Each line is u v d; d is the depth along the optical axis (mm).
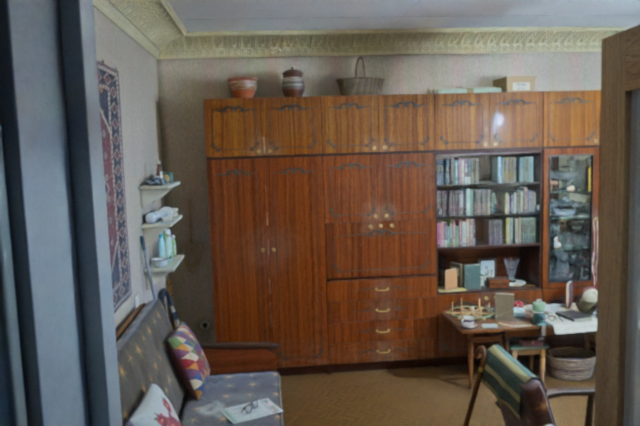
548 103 4709
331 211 4635
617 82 1185
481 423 3854
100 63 3081
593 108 4744
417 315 4784
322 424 3917
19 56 273
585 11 4243
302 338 4717
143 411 2450
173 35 4481
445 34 4810
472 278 4876
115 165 3311
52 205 309
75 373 333
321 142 4579
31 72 287
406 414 4023
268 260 4629
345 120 4578
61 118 328
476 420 3899
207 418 3105
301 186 4594
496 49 5042
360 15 4170
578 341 4931
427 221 4711
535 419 2356
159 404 2569
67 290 326
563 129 4741
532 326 4258
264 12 3986
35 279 282
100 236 353
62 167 326
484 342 4854
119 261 3312
